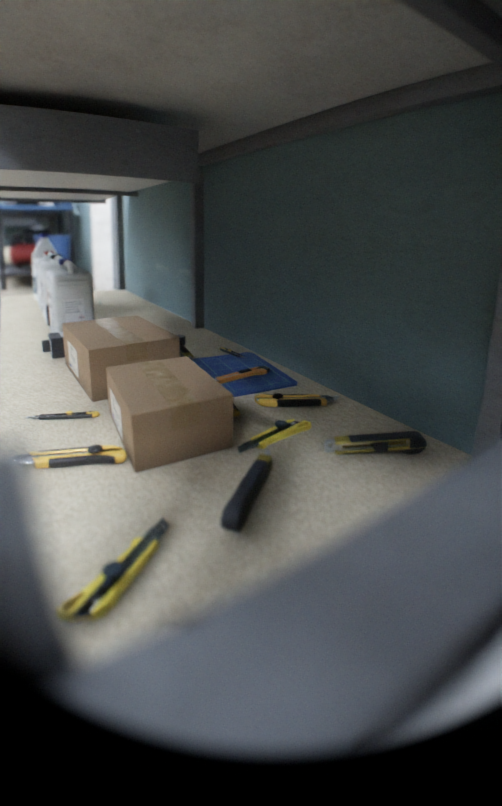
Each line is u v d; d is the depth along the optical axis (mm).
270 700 100
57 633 103
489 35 412
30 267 4148
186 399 641
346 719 93
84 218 3636
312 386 979
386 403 876
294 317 1123
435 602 135
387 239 835
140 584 396
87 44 538
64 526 471
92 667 105
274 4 442
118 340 899
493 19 413
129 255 2451
